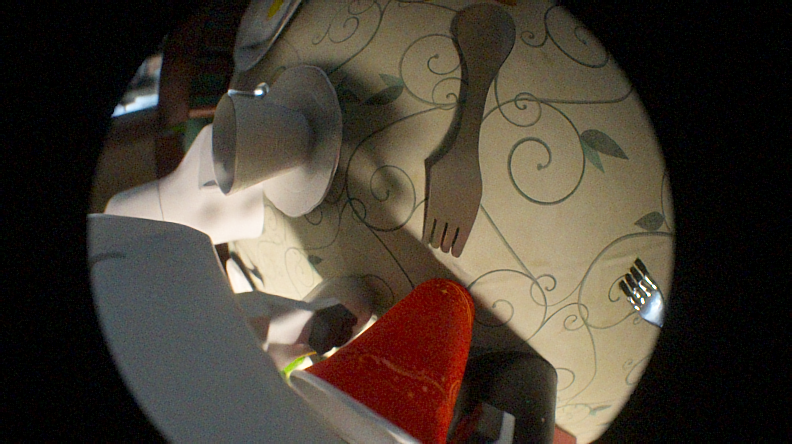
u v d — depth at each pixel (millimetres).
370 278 182
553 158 80
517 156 92
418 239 144
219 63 242
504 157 97
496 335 129
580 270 85
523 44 63
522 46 64
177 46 138
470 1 63
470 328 109
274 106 122
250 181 127
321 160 157
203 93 487
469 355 148
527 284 108
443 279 138
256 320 56
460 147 102
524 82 74
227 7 150
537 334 110
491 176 104
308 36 134
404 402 53
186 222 176
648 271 51
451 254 133
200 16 123
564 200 83
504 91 82
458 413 98
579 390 90
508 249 111
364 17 102
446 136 111
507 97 83
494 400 91
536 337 111
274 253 278
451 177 111
